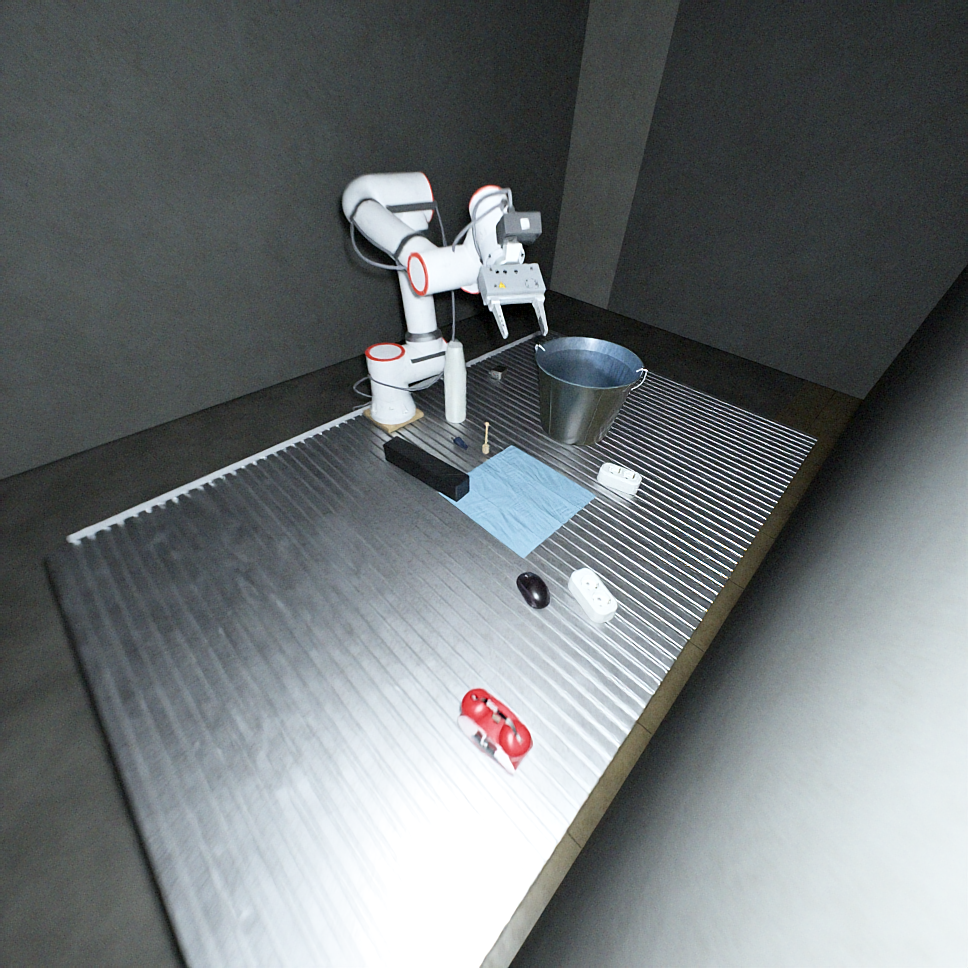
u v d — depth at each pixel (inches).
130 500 89.40
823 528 44.02
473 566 38.34
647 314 168.86
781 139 118.56
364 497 44.81
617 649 33.62
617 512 44.32
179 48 78.87
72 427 96.45
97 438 100.91
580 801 25.91
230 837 24.38
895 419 47.92
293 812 24.96
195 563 37.36
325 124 101.19
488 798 26.21
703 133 130.04
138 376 100.40
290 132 97.18
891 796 10.29
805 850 11.94
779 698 22.18
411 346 50.47
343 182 110.50
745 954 11.37
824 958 8.98
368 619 34.13
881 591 19.16
